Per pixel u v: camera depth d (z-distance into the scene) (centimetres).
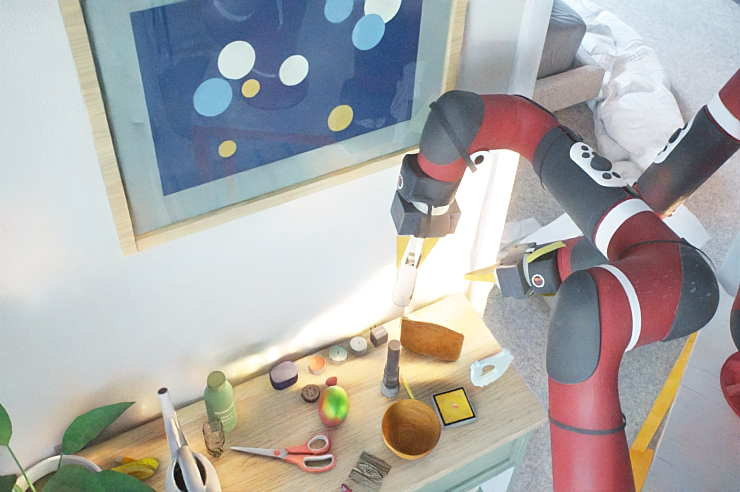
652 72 358.2
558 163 112.0
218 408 141.9
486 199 161.3
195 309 138.1
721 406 159.1
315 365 158.9
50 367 129.3
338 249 147.5
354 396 155.8
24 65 94.3
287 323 154.4
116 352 135.0
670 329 91.5
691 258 93.6
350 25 113.4
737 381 161.6
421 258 137.5
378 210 146.0
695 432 154.6
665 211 138.3
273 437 148.5
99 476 110.9
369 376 159.3
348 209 141.6
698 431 154.8
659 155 136.8
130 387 142.9
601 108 339.8
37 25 92.0
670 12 430.9
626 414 250.9
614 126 332.2
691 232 263.7
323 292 153.8
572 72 337.2
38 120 99.9
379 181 140.9
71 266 117.9
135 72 100.9
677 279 91.3
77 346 129.3
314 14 109.1
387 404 155.0
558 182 111.4
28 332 122.0
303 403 154.0
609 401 87.5
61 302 121.4
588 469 88.7
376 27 116.1
